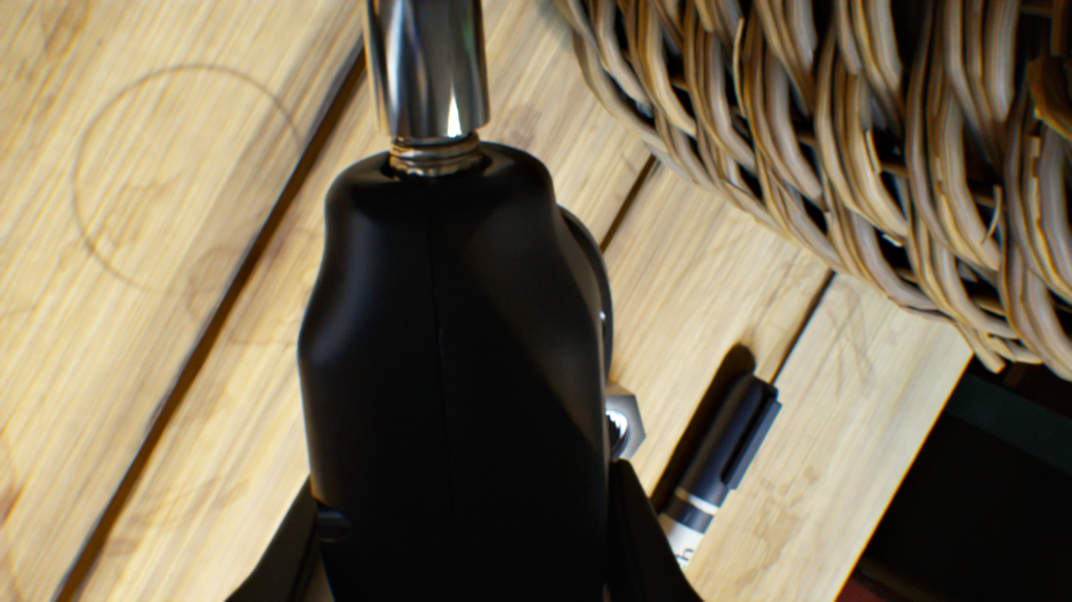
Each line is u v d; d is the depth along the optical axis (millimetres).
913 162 275
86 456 367
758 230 479
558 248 161
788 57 298
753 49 308
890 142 292
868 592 1503
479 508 163
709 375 488
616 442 455
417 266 155
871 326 529
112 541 379
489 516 163
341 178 160
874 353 535
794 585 553
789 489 532
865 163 290
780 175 323
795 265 495
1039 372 1791
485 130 404
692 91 335
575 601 169
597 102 423
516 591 166
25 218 338
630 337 462
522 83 406
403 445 161
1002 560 2263
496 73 400
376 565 167
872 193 294
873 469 558
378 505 164
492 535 164
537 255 158
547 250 159
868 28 270
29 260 342
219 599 404
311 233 383
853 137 287
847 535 562
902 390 552
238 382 385
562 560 166
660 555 172
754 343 496
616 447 455
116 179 348
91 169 344
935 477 2086
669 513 487
